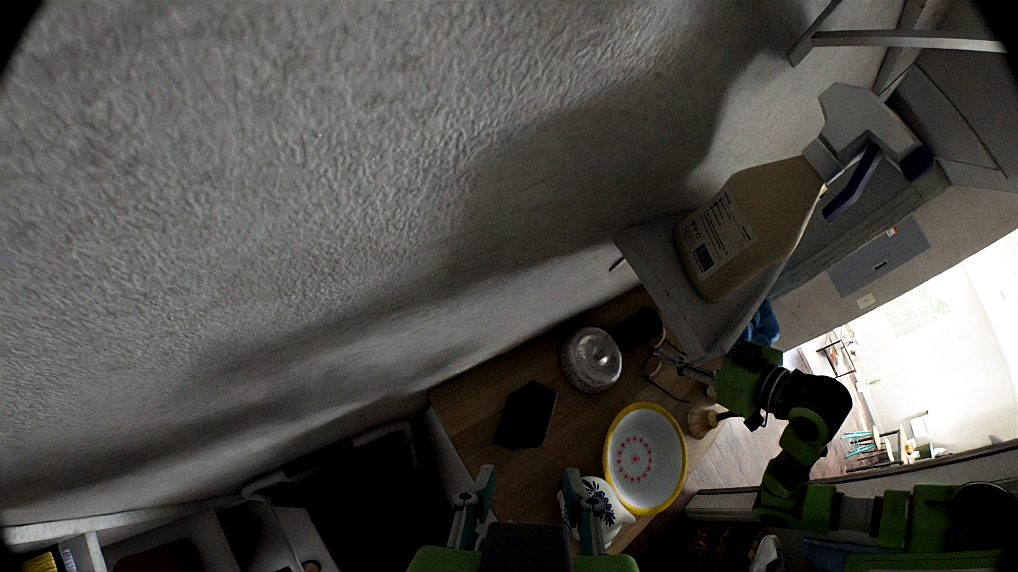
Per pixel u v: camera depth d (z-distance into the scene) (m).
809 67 0.135
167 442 0.135
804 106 0.205
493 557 0.084
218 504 0.420
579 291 0.414
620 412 0.530
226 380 0.126
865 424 3.060
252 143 0.052
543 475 0.481
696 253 0.249
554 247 0.219
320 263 0.103
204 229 0.060
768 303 0.841
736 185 0.208
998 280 1.004
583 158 0.133
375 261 0.123
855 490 0.708
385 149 0.078
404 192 0.098
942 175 0.326
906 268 0.952
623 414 0.530
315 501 0.627
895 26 0.112
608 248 0.297
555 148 0.117
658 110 0.122
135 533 0.266
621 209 0.218
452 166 0.099
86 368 0.055
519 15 0.058
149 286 0.058
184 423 0.131
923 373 2.505
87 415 0.067
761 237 0.189
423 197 0.105
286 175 0.065
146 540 0.292
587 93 0.095
